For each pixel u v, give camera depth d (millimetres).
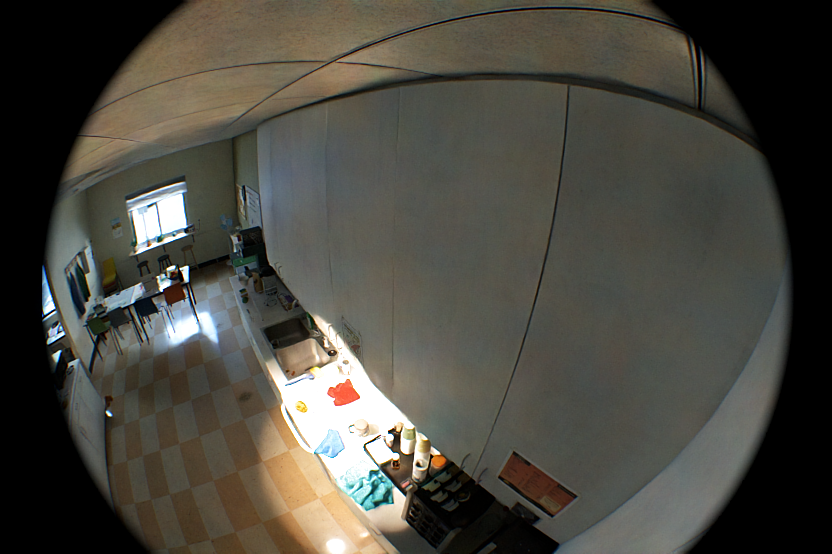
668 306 383
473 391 857
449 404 973
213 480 1992
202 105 618
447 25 269
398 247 933
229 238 6035
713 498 142
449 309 836
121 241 4047
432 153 705
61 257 1901
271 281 3171
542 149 489
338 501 2124
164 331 3757
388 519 1322
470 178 645
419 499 1129
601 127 384
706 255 304
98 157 615
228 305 4585
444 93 607
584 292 516
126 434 1976
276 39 270
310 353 2713
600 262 474
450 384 935
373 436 1833
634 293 433
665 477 368
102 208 3376
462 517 1004
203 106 640
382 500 1398
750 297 240
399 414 2004
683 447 368
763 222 189
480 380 820
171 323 3721
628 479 487
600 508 560
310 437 1766
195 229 5286
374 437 1783
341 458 1659
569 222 500
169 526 1319
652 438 434
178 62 214
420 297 922
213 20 143
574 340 559
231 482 2041
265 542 1605
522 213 574
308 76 574
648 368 433
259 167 2105
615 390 500
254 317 2856
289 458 2438
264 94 727
